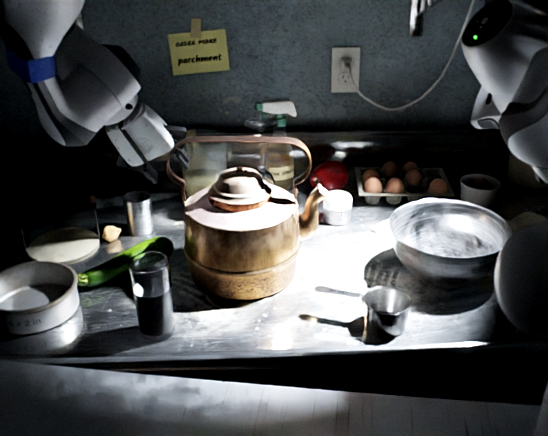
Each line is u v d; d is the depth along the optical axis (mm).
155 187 1586
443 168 1683
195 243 1125
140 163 1255
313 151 1658
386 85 1631
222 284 1133
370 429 849
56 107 963
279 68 1600
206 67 1587
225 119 1656
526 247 536
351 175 1645
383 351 1036
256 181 1127
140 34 1547
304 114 1658
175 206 1492
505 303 553
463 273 1113
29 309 1042
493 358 1051
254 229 1087
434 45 1588
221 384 928
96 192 1562
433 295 1166
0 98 1605
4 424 855
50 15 830
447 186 1505
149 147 1229
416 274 1165
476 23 754
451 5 1544
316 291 1092
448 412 875
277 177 1544
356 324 1091
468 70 1621
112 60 1017
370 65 1605
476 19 757
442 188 1467
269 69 1600
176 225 1410
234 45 1569
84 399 900
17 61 883
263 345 1043
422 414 872
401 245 1150
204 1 1518
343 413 876
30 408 883
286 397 904
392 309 1115
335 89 1625
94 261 1276
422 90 1641
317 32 1563
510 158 1574
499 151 1678
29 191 1727
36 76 895
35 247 1311
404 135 1649
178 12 1527
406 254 1147
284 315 1115
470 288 1185
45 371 952
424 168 1600
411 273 1232
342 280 1212
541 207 1479
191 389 919
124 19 1529
